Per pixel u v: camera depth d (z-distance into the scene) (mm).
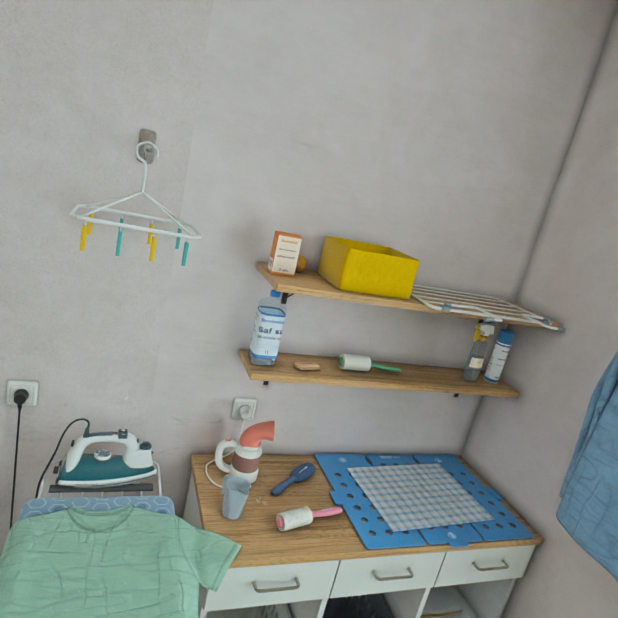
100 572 1203
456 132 1709
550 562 1737
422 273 1850
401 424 2057
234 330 1687
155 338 1610
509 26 1645
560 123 1828
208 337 1666
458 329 1989
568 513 1478
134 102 1375
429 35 1572
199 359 1682
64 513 1358
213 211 1538
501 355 1933
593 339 1684
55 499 1405
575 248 1793
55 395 1568
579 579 1629
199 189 1504
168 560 1278
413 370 1901
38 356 1514
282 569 1430
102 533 1319
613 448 1370
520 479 1901
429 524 1671
